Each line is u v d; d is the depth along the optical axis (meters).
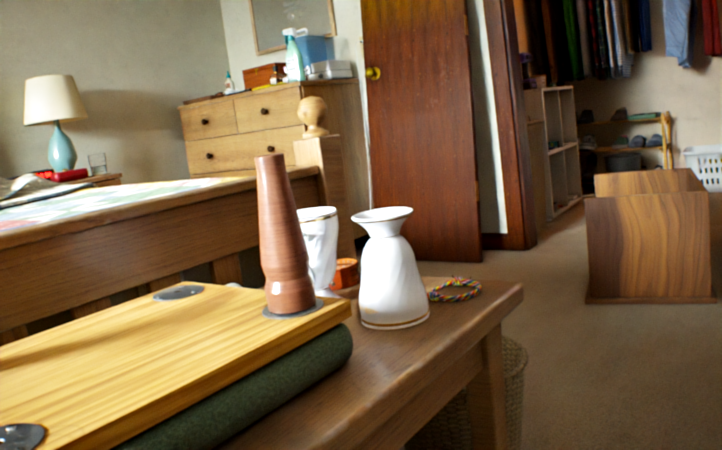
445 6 2.593
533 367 1.519
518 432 0.996
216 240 0.950
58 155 2.576
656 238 1.794
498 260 2.619
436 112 2.672
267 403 0.487
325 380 0.560
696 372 1.338
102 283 0.788
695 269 1.757
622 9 3.684
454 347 0.623
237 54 3.622
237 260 0.994
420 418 0.633
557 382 1.416
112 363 0.485
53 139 2.585
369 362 0.589
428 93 2.688
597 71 3.664
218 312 0.596
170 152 3.325
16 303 0.693
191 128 3.245
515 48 2.638
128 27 3.109
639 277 1.839
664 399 1.247
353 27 3.064
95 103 2.956
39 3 2.711
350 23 3.070
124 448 0.386
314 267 0.758
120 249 0.812
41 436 0.359
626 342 1.575
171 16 3.334
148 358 0.487
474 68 2.704
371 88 2.880
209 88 3.555
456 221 2.659
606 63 3.588
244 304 0.613
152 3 3.230
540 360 1.554
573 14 3.636
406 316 0.670
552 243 2.780
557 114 3.391
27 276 0.706
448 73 2.616
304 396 0.532
